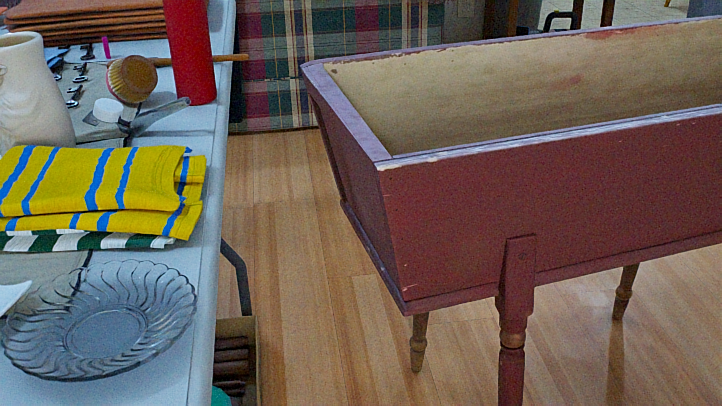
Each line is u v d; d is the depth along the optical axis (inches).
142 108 37.97
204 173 29.61
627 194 39.08
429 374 61.17
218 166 32.22
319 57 102.47
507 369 42.27
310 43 101.28
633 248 42.44
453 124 49.13
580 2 114.85
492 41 48.10
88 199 25.88
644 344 63.63
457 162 33.77
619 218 40.20
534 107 50.60
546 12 160.73
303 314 68.74
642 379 59.82
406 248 36.33
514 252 38.47
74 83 41.61
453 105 48.67
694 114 37.09
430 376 60.96
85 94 40.00
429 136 48.88
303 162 97.27
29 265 25.16
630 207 39.88
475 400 58.38
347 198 48.09
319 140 103.34
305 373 61.66
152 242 25.68
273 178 93.41
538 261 40.32
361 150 34.72
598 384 59.50
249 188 91.19
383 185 33.27
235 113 101.35
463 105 48.89
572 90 51.08
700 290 70.25
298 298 70.95
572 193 37.61
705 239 43.73
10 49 29.53
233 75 99.10
